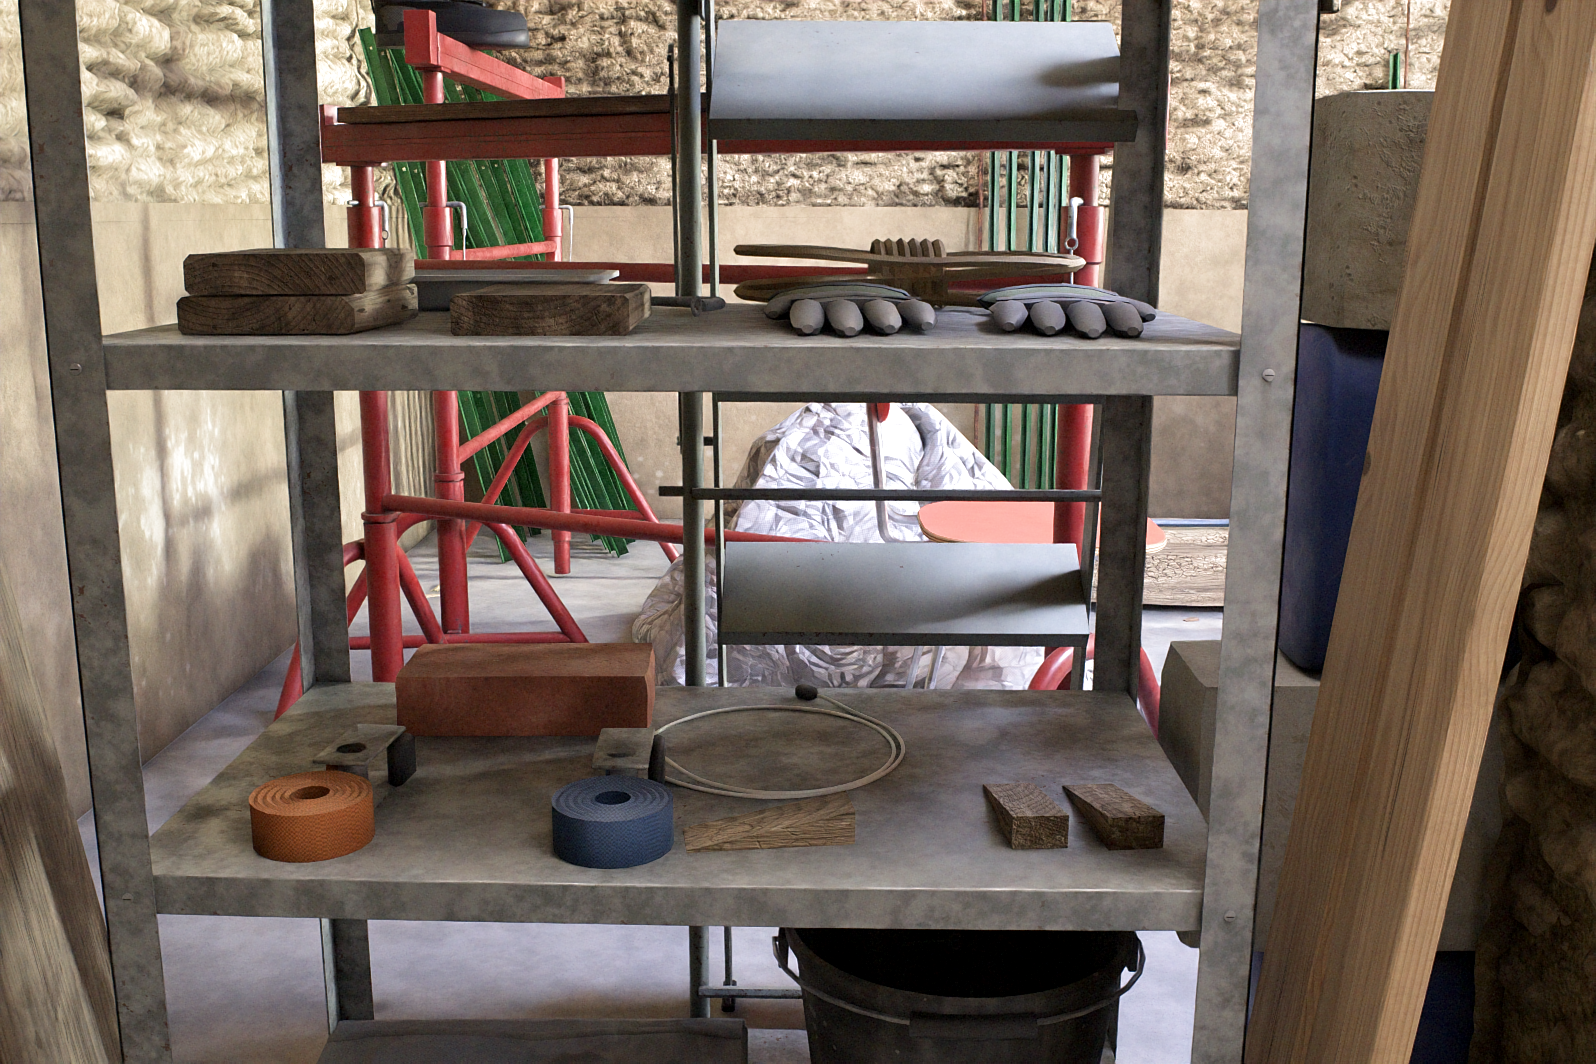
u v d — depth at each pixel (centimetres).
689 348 92.2
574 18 433.2
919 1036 107.1
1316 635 123.0
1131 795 112.4
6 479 209.0
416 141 213.1
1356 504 109.5
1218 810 97.3
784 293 119.7
